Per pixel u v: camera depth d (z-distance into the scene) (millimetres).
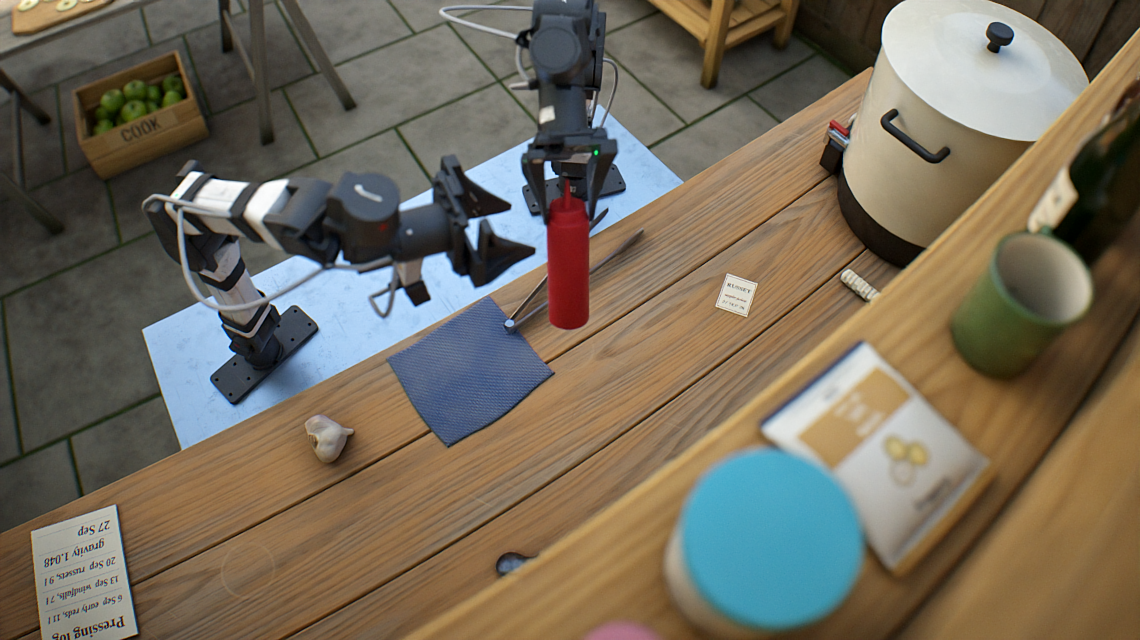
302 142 2519
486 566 818
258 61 2322
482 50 2953
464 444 951
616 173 1454
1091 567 202
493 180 1441
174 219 794
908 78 1026
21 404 1642
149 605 722
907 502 399
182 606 729
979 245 584
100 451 1582
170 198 775
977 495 416
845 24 2858
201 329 1134
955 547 390
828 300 1153
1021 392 474
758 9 2866
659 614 367
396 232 706
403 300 1217
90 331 1857
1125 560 182
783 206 1312
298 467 902
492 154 2519
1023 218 606
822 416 451
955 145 989
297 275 1240
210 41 2937
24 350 1773
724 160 1399
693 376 1048
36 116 2459
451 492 895
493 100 2730
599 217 1277
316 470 901
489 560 824
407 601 774
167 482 857
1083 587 193
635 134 2615
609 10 3191
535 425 980
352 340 1148
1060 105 975
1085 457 335
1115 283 546
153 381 1765
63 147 2420
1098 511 245
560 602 371
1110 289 541
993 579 294
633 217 1287
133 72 2503
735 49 3007
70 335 1836
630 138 1544
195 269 843
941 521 396
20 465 1508
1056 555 245
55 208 2193
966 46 1060
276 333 1135
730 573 309
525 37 891
